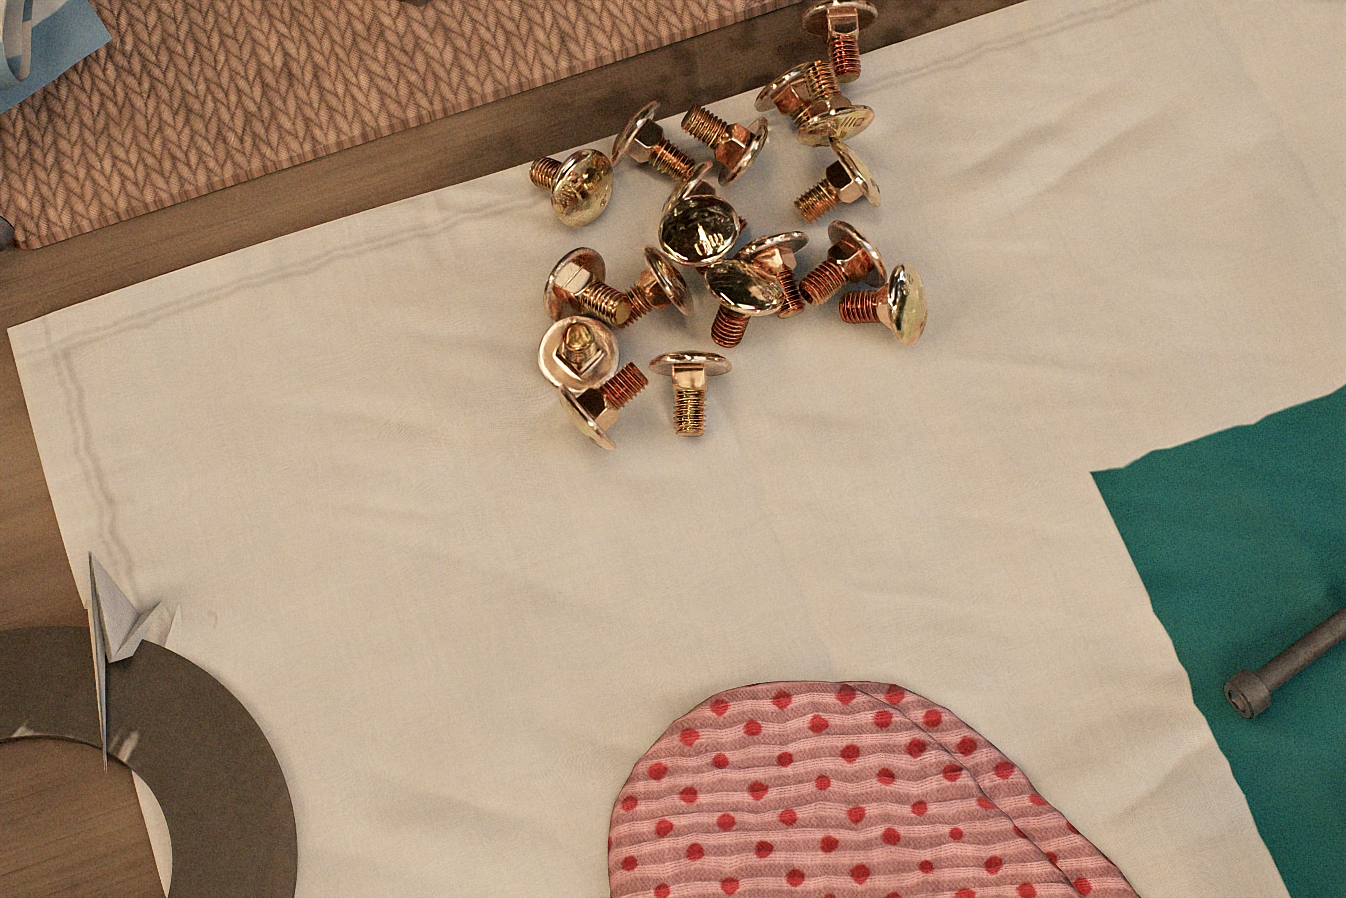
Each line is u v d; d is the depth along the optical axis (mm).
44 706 703
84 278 767
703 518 717
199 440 739
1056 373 730
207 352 751
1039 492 714
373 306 754
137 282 765
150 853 687
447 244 762
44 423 745
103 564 723
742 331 734
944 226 753
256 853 681
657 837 671
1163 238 746
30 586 724
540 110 782
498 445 732
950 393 729
